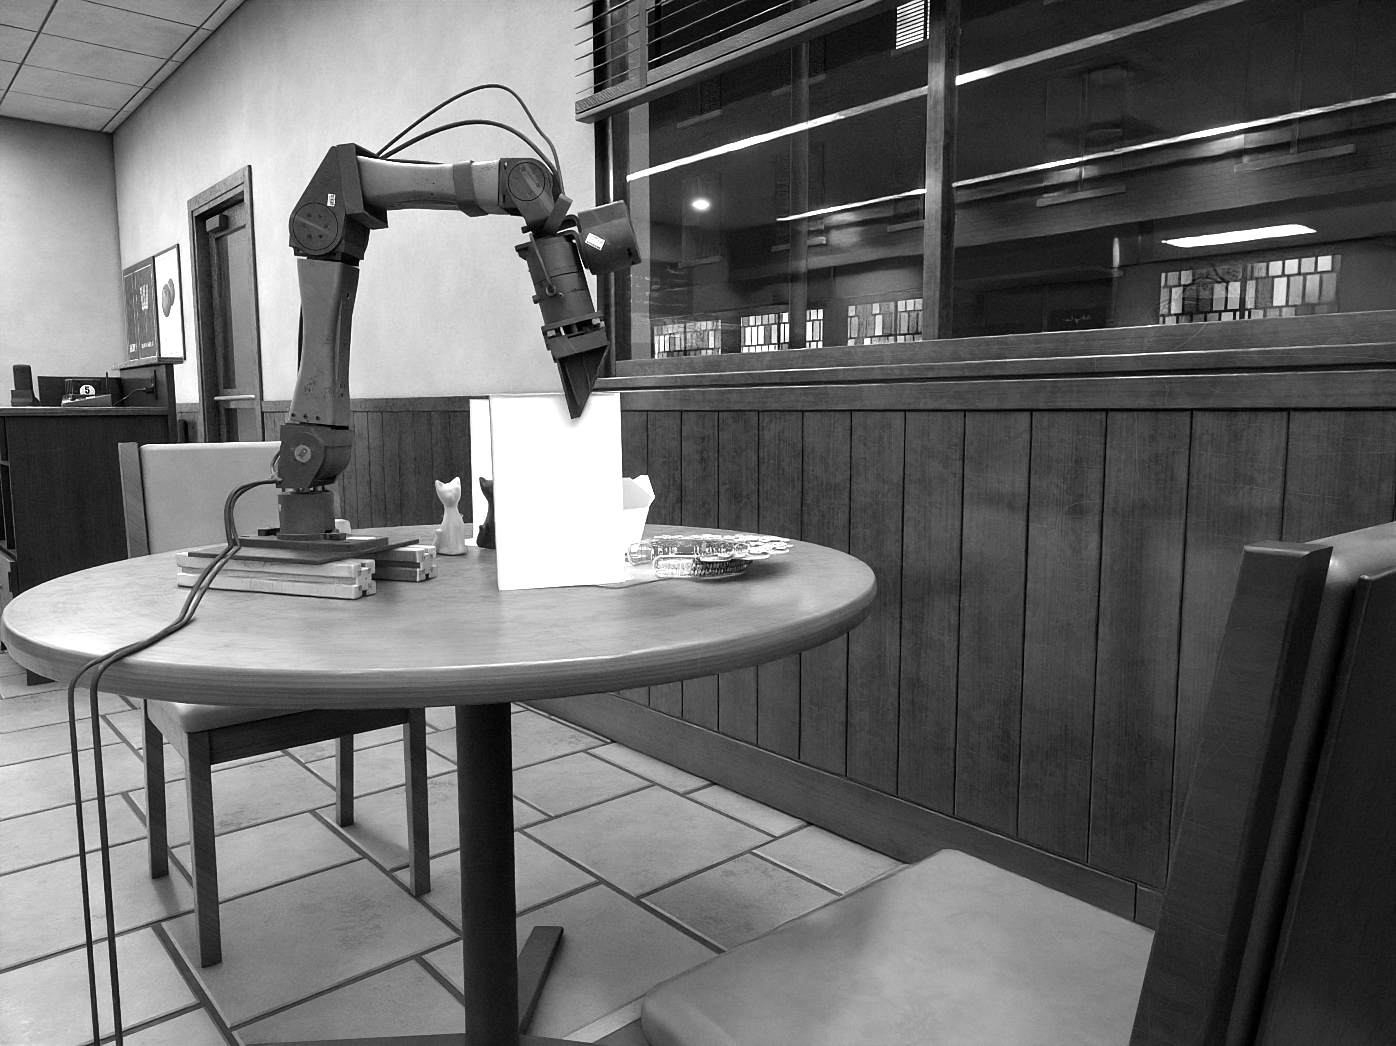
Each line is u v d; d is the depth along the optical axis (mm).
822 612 1019
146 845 2170
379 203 1138
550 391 2959
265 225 4705
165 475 1970
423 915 1864
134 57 5404
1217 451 1539
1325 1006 538
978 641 1892
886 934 906
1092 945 886
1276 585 426
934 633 1968
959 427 1888
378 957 1722
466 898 1351
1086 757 1743
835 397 2105
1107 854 1727
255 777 2572
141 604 1074
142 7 4737
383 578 1223
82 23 4930
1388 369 1358
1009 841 1873
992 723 1883
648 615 1007
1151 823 1664
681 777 2560
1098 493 1689
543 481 1148
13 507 3365
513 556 1150
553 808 2364
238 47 4798
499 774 1333
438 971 1682
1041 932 908
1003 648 1852
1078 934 905
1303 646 436
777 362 2279
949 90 1910
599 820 2294
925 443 1949
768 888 1966
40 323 6698
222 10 4776
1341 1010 565
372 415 3927
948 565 1930
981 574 1876
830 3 1978
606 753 2742
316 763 2672
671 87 2385
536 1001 1565
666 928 1815
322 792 2469
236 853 2129
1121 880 1711
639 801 2405
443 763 2669
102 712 3134
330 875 2026
